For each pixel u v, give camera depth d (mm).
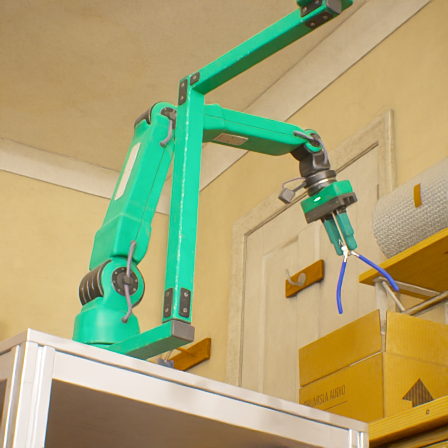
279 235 3426
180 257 1529
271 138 2018
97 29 3293
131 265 1729
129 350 1545
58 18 3250
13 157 4010
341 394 2191
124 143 3937
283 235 3402
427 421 1552
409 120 2915
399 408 2063
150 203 1792
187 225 1557
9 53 3434
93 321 1660
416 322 2153
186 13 3200
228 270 3696
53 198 4058
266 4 3143
